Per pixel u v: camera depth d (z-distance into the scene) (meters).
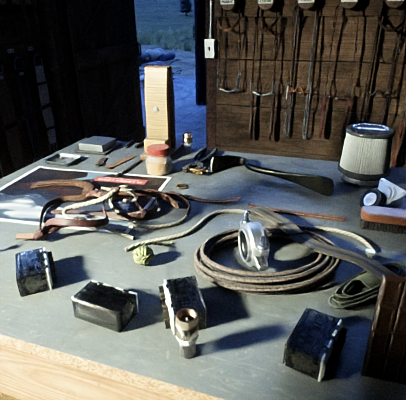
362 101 2.343
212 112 2.673
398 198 0.960
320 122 2.375
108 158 1.403
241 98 2.573
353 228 0.933
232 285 0.715
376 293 0.697
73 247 0.875
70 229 0.948
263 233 0.761
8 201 1.091
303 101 2.454
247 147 2.696
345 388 0.541
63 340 0.628
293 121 2.523
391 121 2.337
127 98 3.801
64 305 0.703
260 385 0.548
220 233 0.859
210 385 0.549
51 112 2.972
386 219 0.900
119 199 1.093
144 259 0.791
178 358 0.592
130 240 0.899
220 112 2.658
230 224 0.959
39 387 0.706
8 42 2.589
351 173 1.124
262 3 2.182
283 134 2.579
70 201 1.086
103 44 3.292
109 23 3.342
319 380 0.551
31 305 0.704
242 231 0.814
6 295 0.730
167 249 0.863
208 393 0.537
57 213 1.003
